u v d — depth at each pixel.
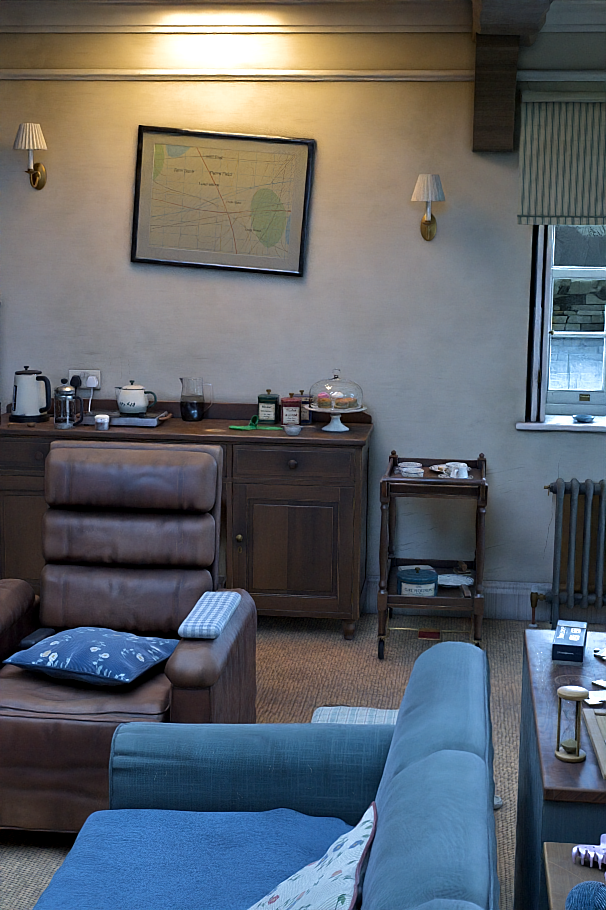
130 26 6.172
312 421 6.338
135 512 4.611
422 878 2.061
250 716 4.559
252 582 6.045
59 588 4.582
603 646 3.203
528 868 2.828
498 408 6.273
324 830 3.161
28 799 3.925
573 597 6.199
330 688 5.434
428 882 2.047
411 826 2.263
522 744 3.237
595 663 3.080
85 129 6.284
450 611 6.429
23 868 3.919
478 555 5.668
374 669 5.669
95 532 4.576
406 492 5.664
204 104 6.205
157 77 6.198
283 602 6.034
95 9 6.124
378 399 6.329
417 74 6.056
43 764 3.903
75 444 4.706
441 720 2.676
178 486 4.533
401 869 2.121
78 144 6.298
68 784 3.902
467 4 5.913
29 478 6.076
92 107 6.264
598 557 6.163
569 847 2.363
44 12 6.170
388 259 6.222
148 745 3.284
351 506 5.931
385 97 6.110
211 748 3.263
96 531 4.576
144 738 3.297
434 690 2.869
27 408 6.184
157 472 4.536
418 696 2.899
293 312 6.309
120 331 6.415
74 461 4.585
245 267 6.277
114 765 3.280
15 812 3.942
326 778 3.222
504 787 4.516
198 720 3.880
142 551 4.553
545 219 6.048
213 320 6.357
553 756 2.546
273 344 6.343
